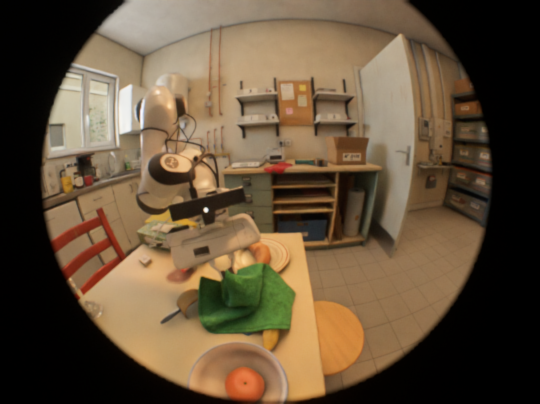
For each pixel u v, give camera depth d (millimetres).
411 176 917
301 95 1692
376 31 1317
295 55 1579
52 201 466
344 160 1270
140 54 1586
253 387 91
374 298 762
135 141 1890
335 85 1625
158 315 217
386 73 1019
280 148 1595
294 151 1870
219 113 1793
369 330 543
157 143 381
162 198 285
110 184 1074
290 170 1219
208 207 223
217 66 1689
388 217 1225
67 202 610
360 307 728
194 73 1728
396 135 1077
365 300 771
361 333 319
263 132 1851
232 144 1917
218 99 1797
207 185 337
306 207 1354
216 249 288
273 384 102
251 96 1555
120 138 1590
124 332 145
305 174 1609
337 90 1638
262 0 1090
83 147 1063
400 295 698
